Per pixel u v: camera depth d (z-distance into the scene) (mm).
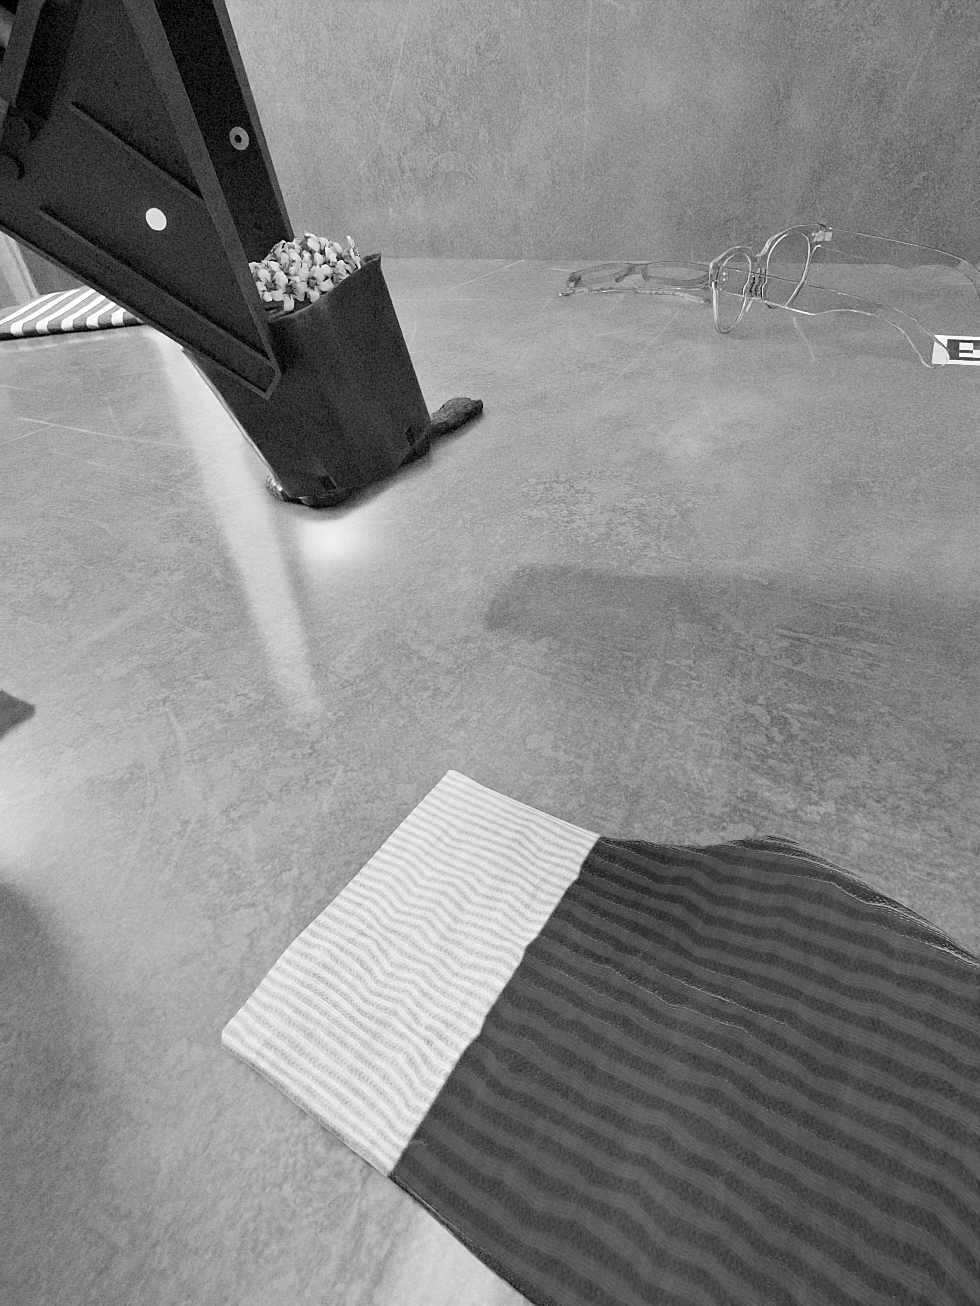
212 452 414
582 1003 147
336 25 733
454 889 171
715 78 610
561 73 662
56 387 546
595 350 504
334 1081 139
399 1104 136
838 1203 115
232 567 308
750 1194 117
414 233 823
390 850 181
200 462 404
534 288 669
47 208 182
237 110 221
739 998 142
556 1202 122
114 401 506
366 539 318
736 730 209
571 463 362
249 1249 123
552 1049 140
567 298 628
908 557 271
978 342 450
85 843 196
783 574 269
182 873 186
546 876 171
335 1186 130
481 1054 141
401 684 238
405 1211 126
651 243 709
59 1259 125
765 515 305
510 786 200
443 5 676
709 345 492
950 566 264
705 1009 141
